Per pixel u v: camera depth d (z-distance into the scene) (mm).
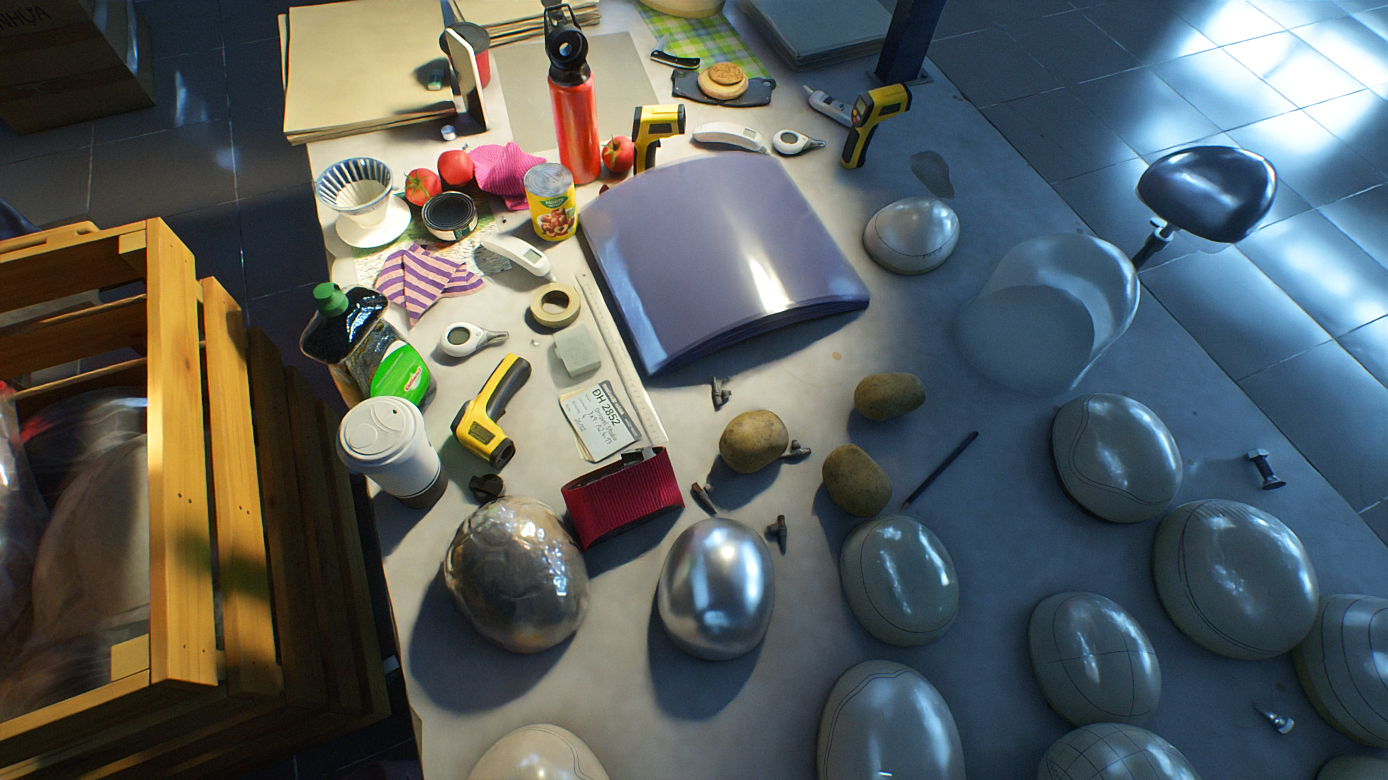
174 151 2127
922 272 1082
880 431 934
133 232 945
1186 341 1043
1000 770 723
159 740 803
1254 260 2103
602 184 1158
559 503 859
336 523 1305
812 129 1261
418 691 737
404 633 768
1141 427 840
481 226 1093
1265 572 741
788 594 813
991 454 924
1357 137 2462
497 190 1111
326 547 1178
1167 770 606
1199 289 2027
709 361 981
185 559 746
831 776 672
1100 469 842
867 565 781
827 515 867
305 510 1173
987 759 728
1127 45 2698
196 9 2527
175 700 710
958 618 806
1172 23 2803
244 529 904
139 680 651
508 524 739
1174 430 957
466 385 941
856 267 1088
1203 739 748
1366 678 718
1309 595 734
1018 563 845
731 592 722
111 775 845
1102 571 844
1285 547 755
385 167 1022
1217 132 2432
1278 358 1905
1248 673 787
